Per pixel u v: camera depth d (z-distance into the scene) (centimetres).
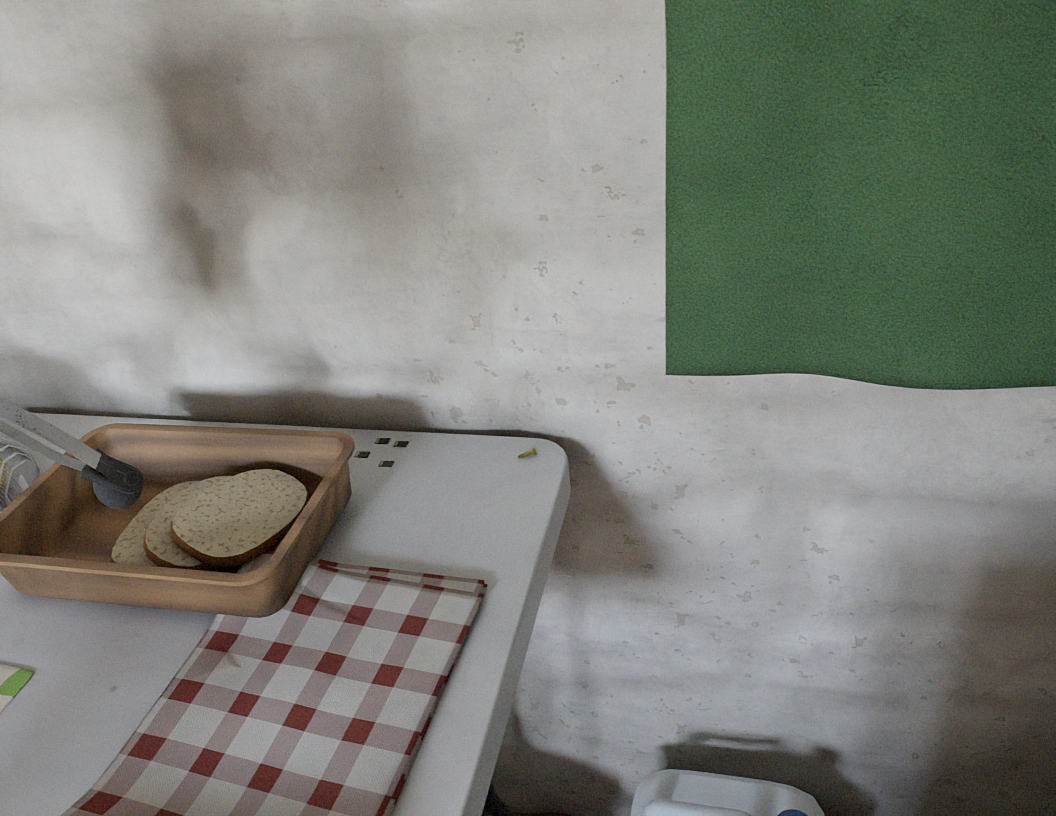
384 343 90.0
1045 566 88.9
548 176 75.9
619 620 106.5
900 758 109.0
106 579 73.5
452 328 87.7
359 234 83.4
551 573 105.3
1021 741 103.7
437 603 72.2
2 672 71.5
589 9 68.1
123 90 80.8
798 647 102.2
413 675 66.3
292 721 64.0
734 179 61.2
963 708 102.1
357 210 82.5
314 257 85.9
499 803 116.7
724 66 57.1
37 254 93.6
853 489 88.9
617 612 105.8
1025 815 109.9
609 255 79.7
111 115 82.8
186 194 85.3
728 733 114.0
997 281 60.9
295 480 83.9
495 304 85.5
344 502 82.8
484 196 78.2
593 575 102.8
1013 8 51.8
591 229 78.2
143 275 92.5
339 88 76.1
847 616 98.8
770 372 70.0
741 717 111.6
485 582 74.7
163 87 79.9
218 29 75.1
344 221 83.2
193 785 60.6
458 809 57.8
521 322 85.3
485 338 88.2
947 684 100.3
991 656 96.4
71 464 69.8
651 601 103.5
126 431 89.3
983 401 79.7
